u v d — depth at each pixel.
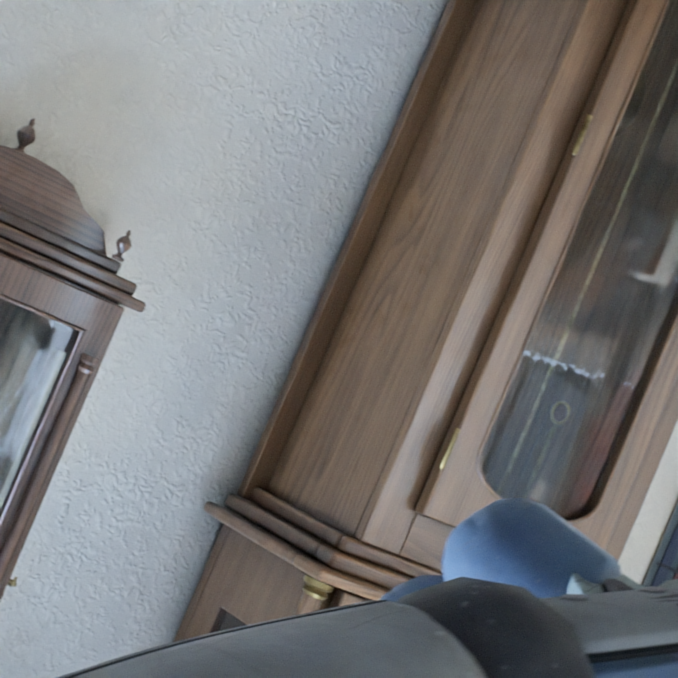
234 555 1.876
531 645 0.114
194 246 1.847
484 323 1.775
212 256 1.861
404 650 0.109
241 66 1.835
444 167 1.872
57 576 1.835
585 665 0.118
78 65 1.735
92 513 1.843
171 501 1.893
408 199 1.906
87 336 1.641
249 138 1.857
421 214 1.874
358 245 1.925
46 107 1.726
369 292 1.901
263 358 1.921
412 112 1.929
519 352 1.781
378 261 1.909
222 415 1.907
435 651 0.110
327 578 1.677
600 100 1.775
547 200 1.780
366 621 0.111
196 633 1.880
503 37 1.872
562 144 1.785
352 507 1.776
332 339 1.926
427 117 1.938
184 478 1.896
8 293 1.589
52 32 1.713
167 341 1.852
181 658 0.104
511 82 1.828
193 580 1.928
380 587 1.737
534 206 1.780
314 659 0.105
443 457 1.753
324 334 1.923
